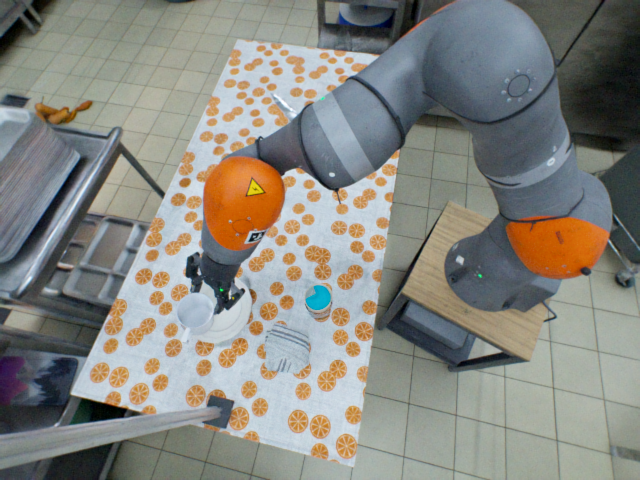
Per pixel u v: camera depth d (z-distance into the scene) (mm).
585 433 1401
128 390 836
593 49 1475
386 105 447
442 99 451
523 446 1390
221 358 858
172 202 1060
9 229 839
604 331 1564
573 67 1561
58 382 1074
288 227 1008
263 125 1179
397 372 1523
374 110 447
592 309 1607
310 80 1262
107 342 887
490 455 1381
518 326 957
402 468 1375
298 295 919
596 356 1521
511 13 376
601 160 1953
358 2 1695
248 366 848
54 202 949
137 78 2391
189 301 737
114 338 890
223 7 2694
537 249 623
